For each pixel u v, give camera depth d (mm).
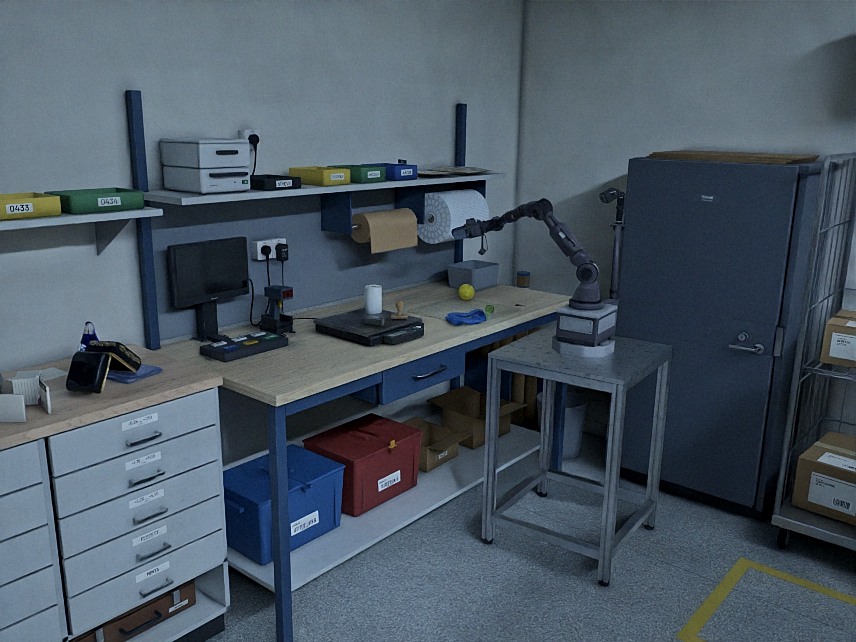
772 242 3106
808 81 3332
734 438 3357
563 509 3501
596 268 2953
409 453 3197
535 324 3424
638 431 3649
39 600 2047
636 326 3556
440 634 2639
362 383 2611
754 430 3294
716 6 3515
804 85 3344
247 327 3036
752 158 3153
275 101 2993
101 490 2131
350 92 3285
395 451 3120
